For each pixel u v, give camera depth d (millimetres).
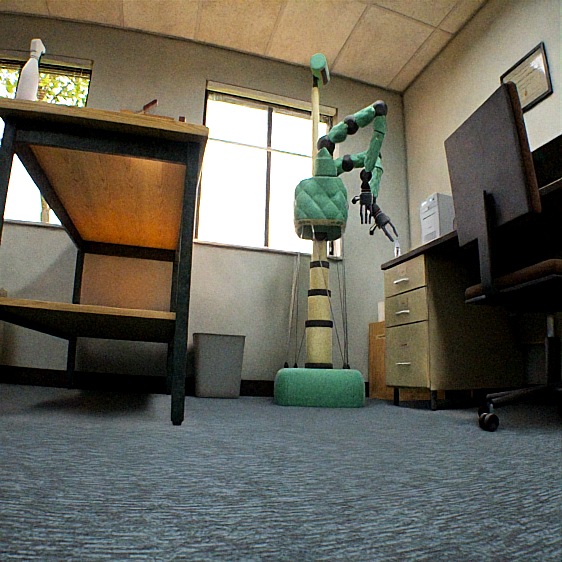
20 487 525
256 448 980
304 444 1055
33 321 1692
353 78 3645
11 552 333
